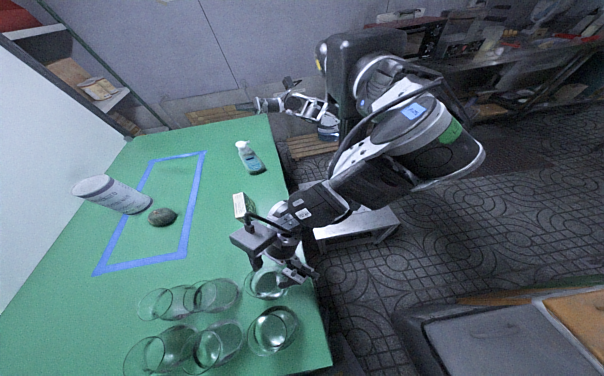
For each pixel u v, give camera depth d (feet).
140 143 3.172
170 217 1.885
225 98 5.361
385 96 0.787
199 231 1.828
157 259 1.675
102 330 1.345
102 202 1.763
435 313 2.301
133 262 1.681
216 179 2.323
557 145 5.459
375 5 4.116
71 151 2.370
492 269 3.512
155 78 4.622
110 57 4.119
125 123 4.954
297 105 2.096
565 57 4.188
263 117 3.311
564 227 3.879
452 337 1.640
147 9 3.586
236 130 3.104
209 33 4.050
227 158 2.598
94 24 3.640
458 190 4.789
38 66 2.230
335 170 0.636
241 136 2.955
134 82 4.620
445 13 4.154
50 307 1.496
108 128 2.988
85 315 1.426
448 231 4.097
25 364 1.260
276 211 0.935
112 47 3.980
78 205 2.257
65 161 2.272
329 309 3.375
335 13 4.118
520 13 4.744
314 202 0.687
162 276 1.565
